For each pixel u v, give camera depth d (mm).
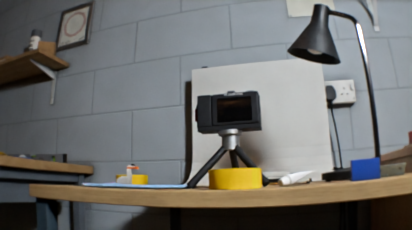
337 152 1055
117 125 1344
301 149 1031
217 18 1299
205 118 555
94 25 1506
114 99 1375
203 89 1180
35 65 1430
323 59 732
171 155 1243
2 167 867
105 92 1398
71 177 1229
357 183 349
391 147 992
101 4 1524
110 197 445
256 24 1241
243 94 542
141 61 1370
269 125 1081
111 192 446
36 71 1515
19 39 1707
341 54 1113
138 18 1426
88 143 1375
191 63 1294
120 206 1269
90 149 1366
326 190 359
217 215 1144
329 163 974
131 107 1340
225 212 1137
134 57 1386
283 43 1192
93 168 1343
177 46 1330
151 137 1284
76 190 466
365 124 1040
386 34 1065
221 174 430
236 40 1254
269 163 1043
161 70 1330
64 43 1545
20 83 1614
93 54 1467
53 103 1491
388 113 1017
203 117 556
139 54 1381
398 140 987
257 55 1215
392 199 706
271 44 1206
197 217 1164
